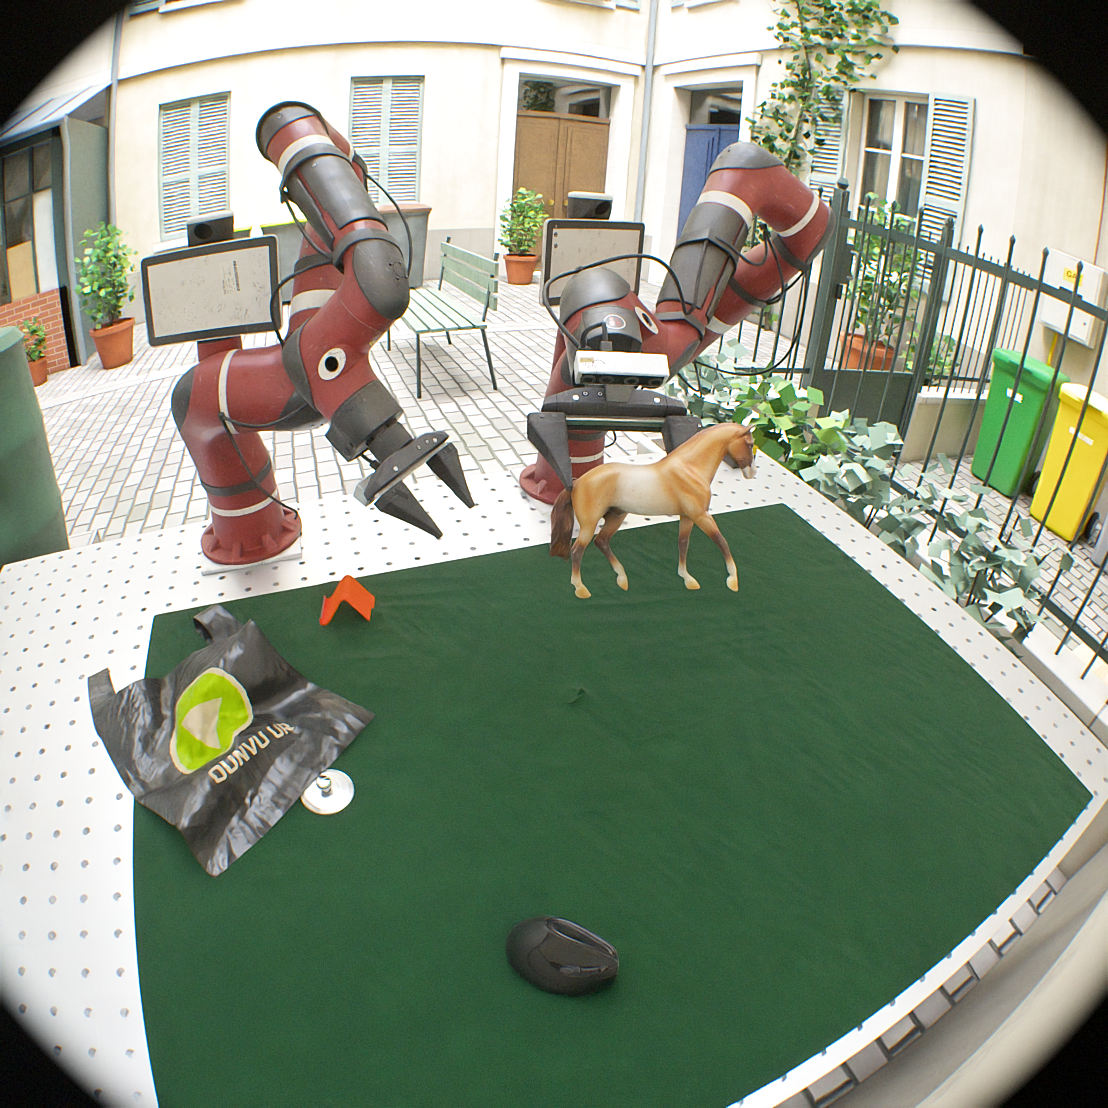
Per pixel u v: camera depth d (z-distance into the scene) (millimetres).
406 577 1051
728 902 596
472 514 1233
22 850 512
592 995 506
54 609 895
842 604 1055
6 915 431
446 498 1280
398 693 833
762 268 963
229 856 588
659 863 640
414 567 1076
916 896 578
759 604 1044
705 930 568
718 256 783
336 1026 451
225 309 843
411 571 1066
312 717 765
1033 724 800
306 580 1027
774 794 720
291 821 646
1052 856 587
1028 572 1163
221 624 889
